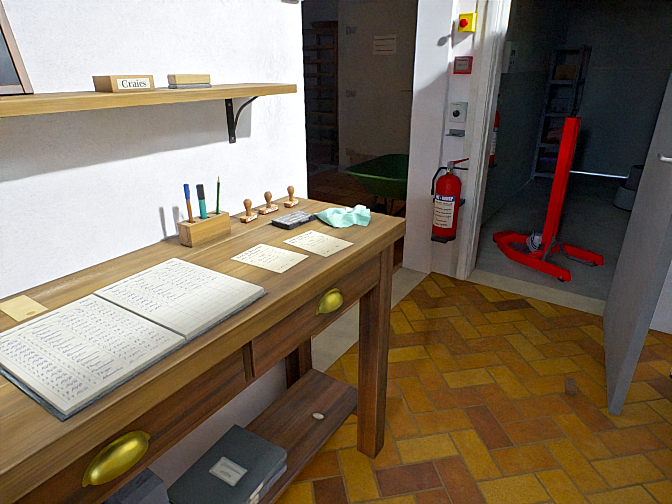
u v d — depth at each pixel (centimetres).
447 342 219.1
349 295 112.0
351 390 155.9
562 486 144.0
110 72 91.6
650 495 140.9
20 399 58.0
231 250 104.3
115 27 90.4
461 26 224.9
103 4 87.6
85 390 57.9
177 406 70.8
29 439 51.7
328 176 548.5
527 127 446.8
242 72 121.0
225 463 118.8
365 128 515.4
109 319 74.1
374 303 129.7
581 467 150.7
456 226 264.1
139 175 102.2
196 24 105.9
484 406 177.9
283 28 130.3
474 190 258.1
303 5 706.9
